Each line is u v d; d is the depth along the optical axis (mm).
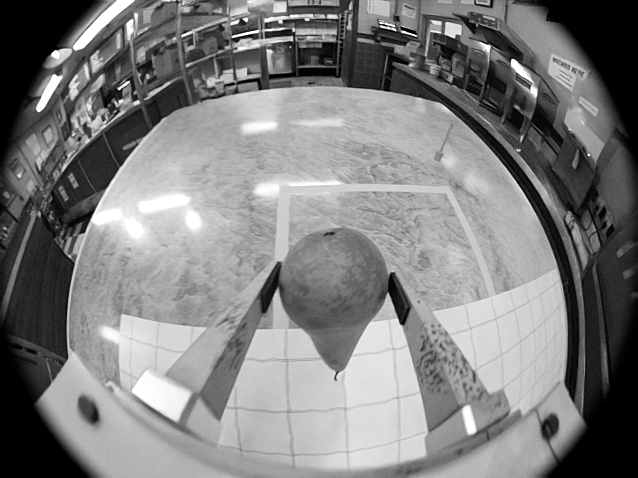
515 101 427
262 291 85
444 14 701
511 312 227
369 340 225
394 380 197
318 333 96
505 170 460
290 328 233
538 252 291
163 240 297
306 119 517
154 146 495
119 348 185
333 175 380
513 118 720
